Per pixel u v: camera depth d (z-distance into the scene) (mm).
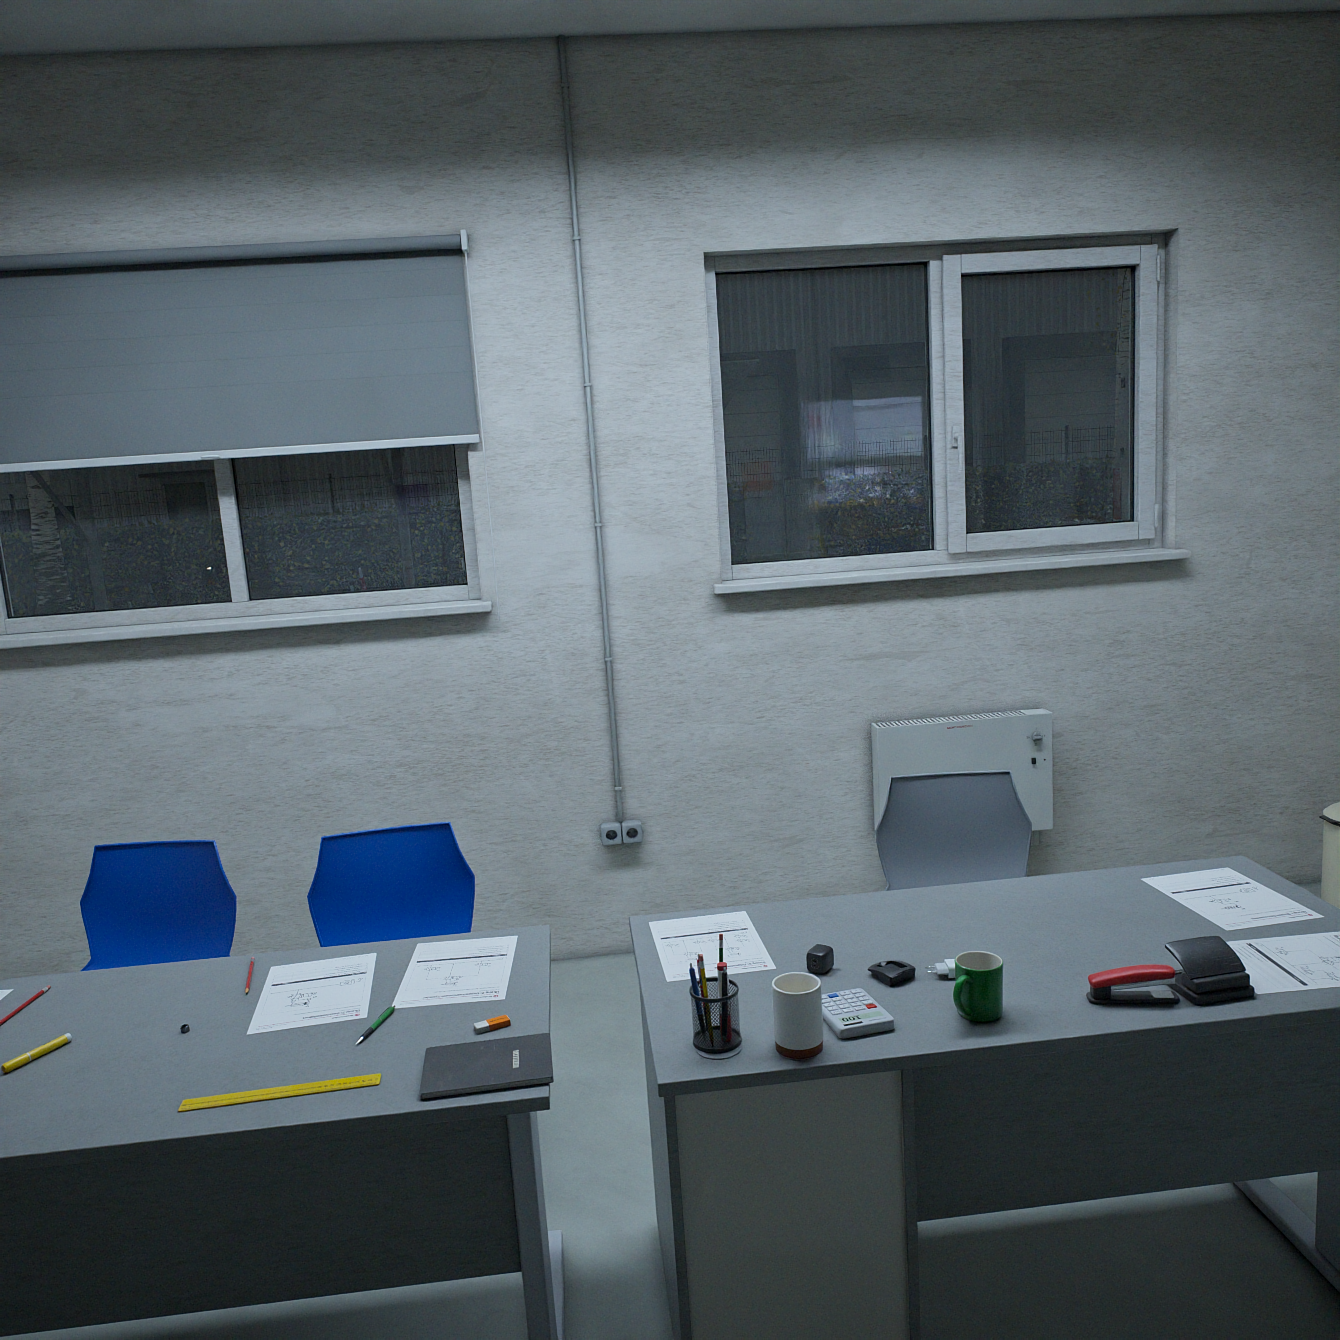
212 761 3827
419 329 3646
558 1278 2399
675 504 3834
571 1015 3643
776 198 3700
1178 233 3847
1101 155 3778
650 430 3785
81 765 3786
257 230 3564
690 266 3709
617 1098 3145
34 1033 2131
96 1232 1915
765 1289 1944
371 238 3559
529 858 3991
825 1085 1891
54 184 3486
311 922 3953
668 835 4026
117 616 3800
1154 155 3795
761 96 3643
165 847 3036
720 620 3915
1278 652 4136
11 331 3531
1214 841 4238
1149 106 3767
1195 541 4035
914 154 3719
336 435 3673
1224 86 3780
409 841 3030
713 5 3391
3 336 3531
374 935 3014
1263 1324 2204
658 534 3845
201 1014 2164
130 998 2254
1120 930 2265
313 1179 1937
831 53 3642
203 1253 1940
